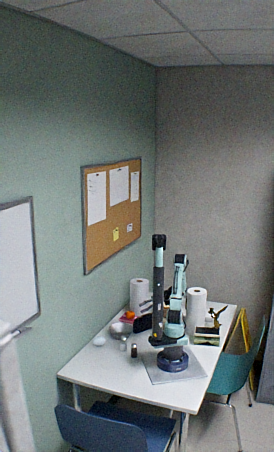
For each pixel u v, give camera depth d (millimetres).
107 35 1832
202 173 2866
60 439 1957
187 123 2821
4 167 1407
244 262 2895
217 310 2527
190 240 3025
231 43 1942
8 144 1413
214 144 2781
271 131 2600
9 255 1470
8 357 473
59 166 1762
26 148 1519
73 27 1653
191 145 2849
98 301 2284
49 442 1847
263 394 2587
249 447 2177
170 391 1750
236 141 2714
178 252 3087
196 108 2769
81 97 1871
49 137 1660
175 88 2792
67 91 1747
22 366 1609
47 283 1759
